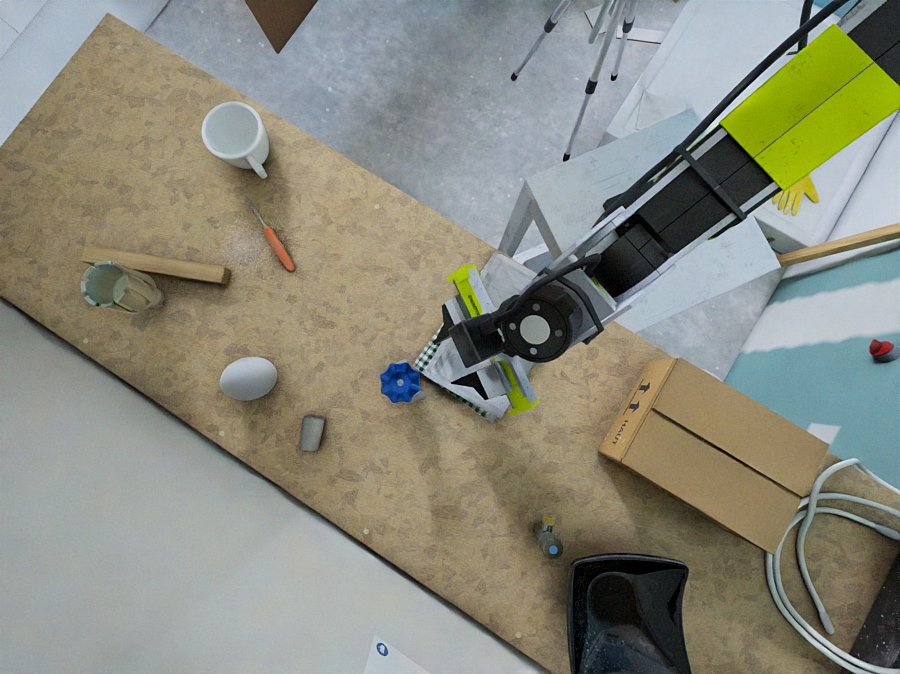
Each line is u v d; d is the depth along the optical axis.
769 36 1.339
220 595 0.326
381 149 1.427
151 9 1.454
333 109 1.445
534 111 1.439
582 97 1.443
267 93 1.454
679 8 1.478
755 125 0.248
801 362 1.066
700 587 0.510
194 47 1.476
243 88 1.457
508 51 1.465
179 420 0.557
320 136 1.434
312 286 0.556
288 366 0.545
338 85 1.455
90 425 0.430
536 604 0.509
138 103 0.588
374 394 0.540
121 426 0.462
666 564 0.458
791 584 0.510
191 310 0.554
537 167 1.416
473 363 0.317
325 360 0.545
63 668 0.220
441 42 1.471
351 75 1.459
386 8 1.487
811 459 0.454
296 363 0.545
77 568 0.276
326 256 0.561
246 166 0.547
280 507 0.503
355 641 0.368
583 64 1.457
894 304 0.917
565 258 0.297
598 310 0.298
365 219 0.566
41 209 0.571
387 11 1.486
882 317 0.925
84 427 0.421
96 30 0.601
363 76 1.458
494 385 0.408
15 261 0.563
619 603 0.494
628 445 0.462
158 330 0.551
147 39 0.599
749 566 0.512
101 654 0.237
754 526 0.446
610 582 0.497
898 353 0.837
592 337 0.305
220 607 0.315
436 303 0.552
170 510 0.382
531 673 0.493
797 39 0.225
